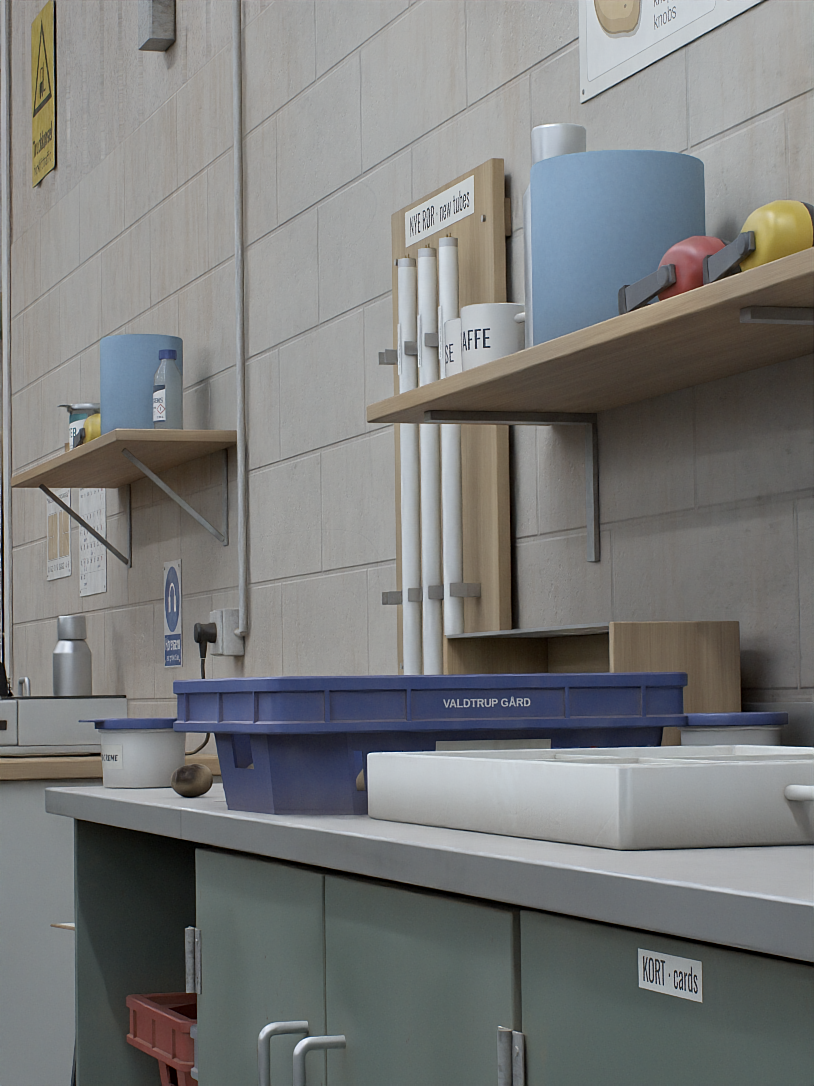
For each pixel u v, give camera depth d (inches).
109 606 241.23
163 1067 125.08
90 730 201.27
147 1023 124.85
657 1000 61.99
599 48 132.11
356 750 95.12
